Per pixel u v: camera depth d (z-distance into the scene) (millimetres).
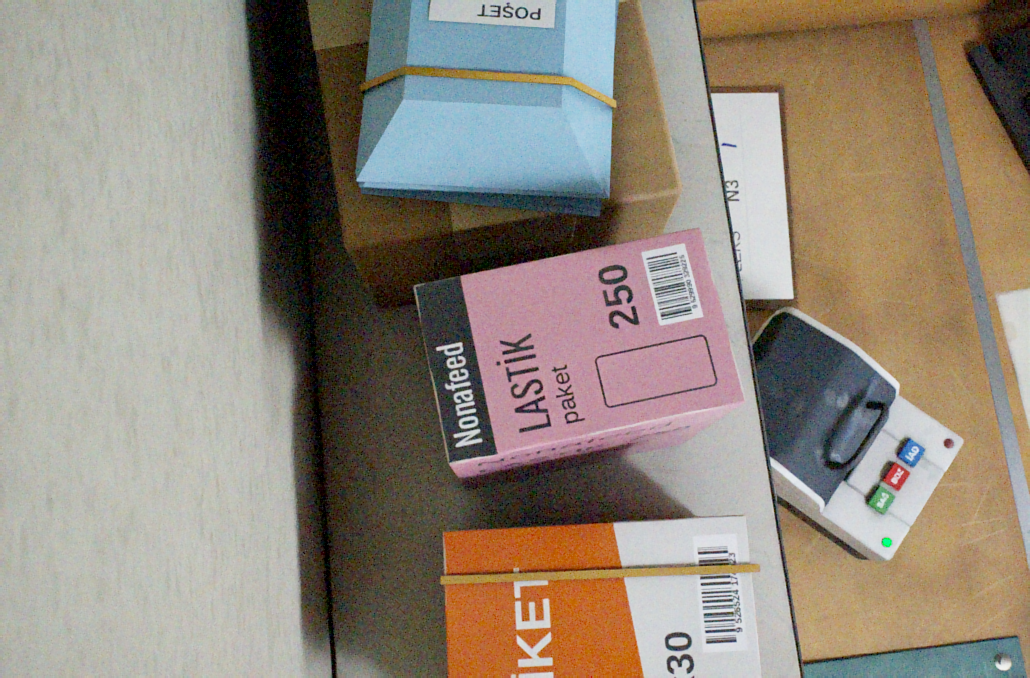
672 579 348
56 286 190
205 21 323
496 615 345
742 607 346
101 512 200
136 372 228
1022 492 884
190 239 281
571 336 324
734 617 345
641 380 321
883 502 800
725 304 456
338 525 434
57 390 186
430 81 345
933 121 963
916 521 879
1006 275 929
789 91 969
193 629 249
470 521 434
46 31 198
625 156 370
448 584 347
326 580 432
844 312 920
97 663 191
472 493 437
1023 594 866
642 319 326
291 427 392
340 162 369
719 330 325
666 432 366
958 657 851
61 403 187
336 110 374
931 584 867
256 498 326
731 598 347
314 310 455
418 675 420
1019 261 932
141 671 213
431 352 323
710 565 349
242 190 350
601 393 320
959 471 889
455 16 350
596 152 354
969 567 871
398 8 356
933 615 862
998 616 862
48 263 188
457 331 325
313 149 472
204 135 308
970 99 968
